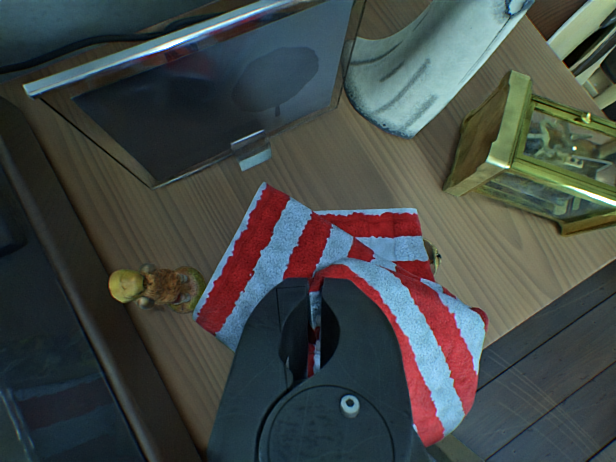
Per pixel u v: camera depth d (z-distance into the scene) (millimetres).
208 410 235
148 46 144
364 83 277
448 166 291
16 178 194
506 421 840
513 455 825
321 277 192
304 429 98
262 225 221
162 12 325
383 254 246
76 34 302
